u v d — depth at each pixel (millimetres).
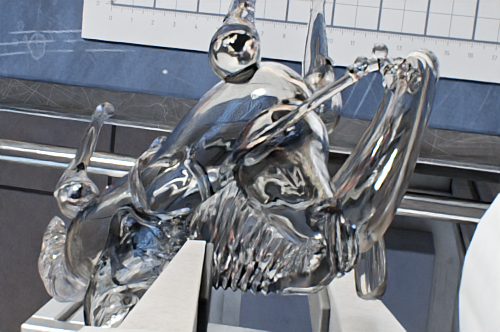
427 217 592
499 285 52
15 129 1404
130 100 632
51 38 575
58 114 622
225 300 1222
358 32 537
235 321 1224
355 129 605
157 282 198
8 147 638
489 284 53
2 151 638
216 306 1237
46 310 601
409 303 1073
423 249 1075
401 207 591
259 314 1110
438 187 1159
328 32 540
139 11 560
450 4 525
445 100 535
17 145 638
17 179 1415
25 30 578
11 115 1402
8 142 640
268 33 547
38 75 580
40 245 1424
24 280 1438
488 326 52
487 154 592
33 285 1436
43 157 633
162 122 618
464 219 586
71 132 1388
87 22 567
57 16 572
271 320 1108
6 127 1407
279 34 546
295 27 543
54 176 1403
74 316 614
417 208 590
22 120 1400
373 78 541
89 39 571
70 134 1389
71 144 1391
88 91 636
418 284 1068
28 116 1397
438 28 528
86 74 574
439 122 538
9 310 1450
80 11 569
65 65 576
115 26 564
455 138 594
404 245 1086
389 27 533
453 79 533
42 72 580
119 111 634
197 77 561
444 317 1170
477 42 525
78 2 569
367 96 543
